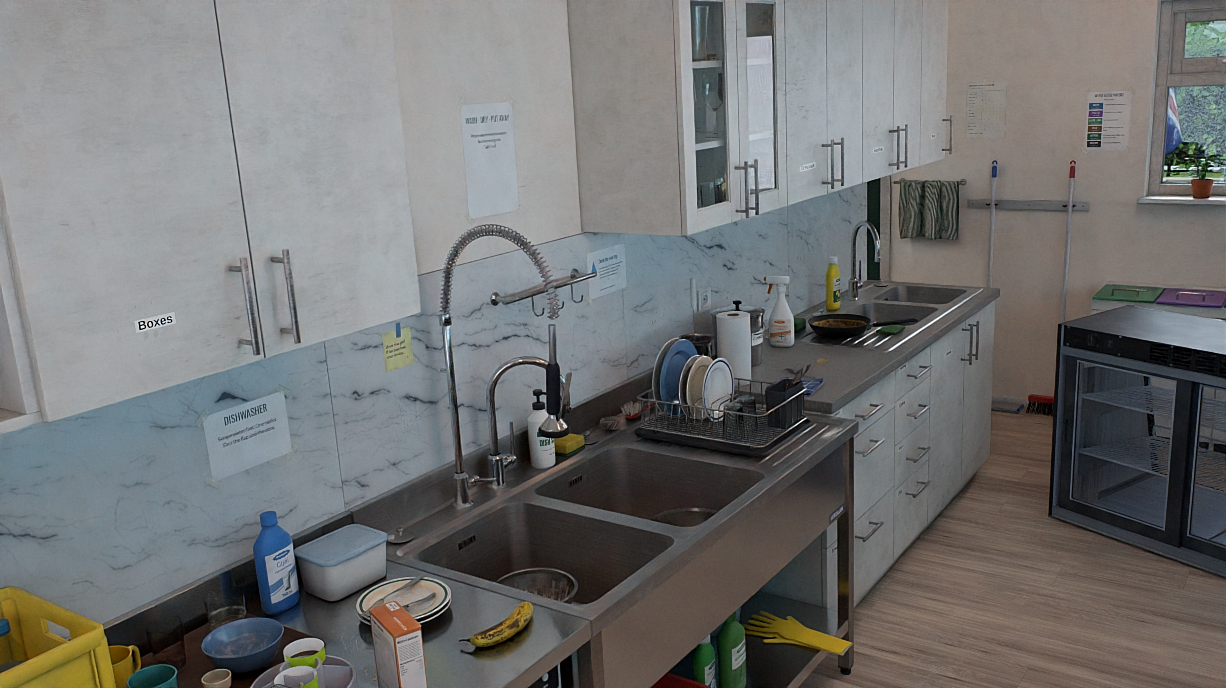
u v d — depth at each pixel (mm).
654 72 2932
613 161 3078
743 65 3165
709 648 2928
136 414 2066
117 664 1897
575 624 2144
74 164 1575
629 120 3015
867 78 3946
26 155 1517
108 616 2060
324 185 1957
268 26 1825
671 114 2933
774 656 3207
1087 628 3650
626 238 3393
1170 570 4016
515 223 2953
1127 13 5190
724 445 3125
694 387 3248
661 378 3212
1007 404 5921
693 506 3083
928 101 4512
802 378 3577
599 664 2220
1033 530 4414
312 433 2427
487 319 2882
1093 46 5309
